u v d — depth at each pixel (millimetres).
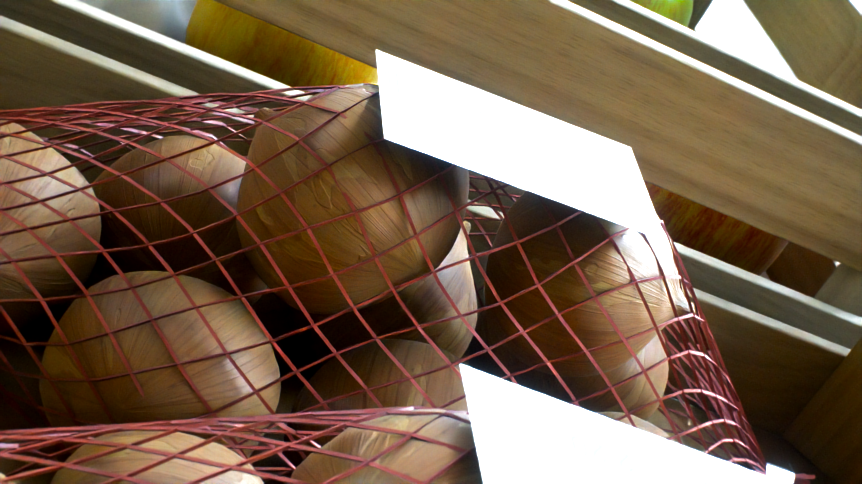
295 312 397
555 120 370
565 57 426
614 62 429
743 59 468
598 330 351
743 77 471
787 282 601
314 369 415
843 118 484
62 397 320
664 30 457
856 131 488
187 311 320
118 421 316
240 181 377
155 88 417
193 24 496
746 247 541
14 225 328
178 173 370
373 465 228
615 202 346
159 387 314
